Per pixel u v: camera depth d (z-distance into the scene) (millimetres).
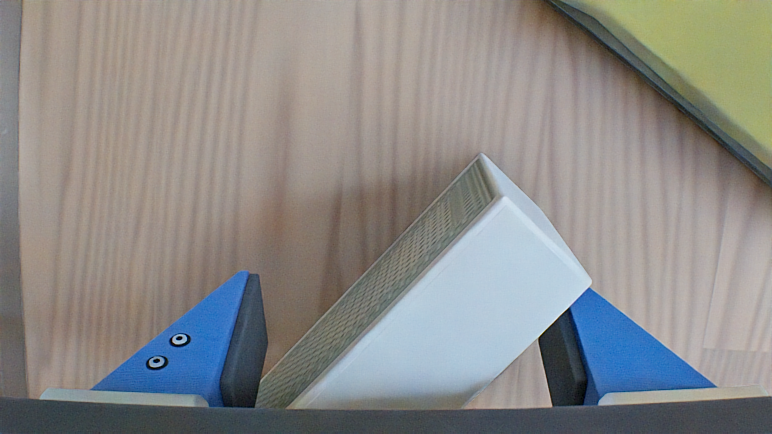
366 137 171
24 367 187
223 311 128
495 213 113
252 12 167
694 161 168
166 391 109
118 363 186
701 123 159
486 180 134
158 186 177
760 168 153
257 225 177
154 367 114
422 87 169
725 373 177
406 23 166
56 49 172
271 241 177
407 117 170
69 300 184
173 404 102
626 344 118
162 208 178
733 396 101
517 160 170
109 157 176
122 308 183
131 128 174
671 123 167
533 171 171
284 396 135
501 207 112
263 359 142
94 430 78
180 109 173
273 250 178
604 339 119
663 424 78
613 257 173
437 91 169
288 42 168
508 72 167
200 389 109
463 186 151
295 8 167
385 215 175
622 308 176
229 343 123
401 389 118
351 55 168
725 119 148
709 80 145
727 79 145
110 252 181
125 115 174
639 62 151
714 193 169
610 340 119
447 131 170
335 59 169
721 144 167
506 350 116
